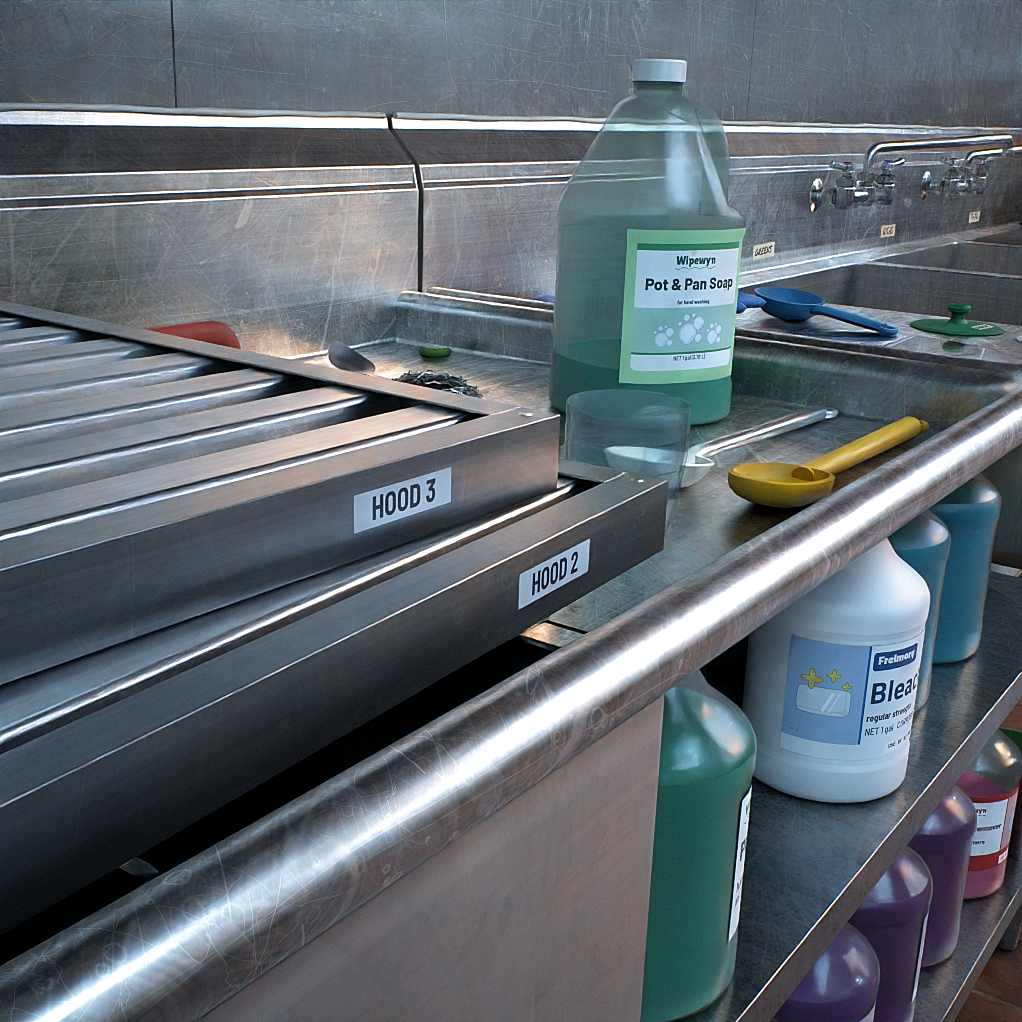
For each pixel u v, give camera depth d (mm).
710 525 827
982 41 3075
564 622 663
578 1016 586
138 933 321
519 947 526
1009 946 1803
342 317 1352
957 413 1084
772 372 1174
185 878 341
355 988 435
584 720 470
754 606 584
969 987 1540
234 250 1211
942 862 1487
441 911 471
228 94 1235
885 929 1342
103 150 1099
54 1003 298
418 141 1441
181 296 1170
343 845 371
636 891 611
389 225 1384
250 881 347
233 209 1200
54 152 1060
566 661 484
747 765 826
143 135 1144
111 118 1125
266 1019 399
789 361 1163
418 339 1411
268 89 1275
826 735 1107
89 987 305
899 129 2717
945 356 1141
